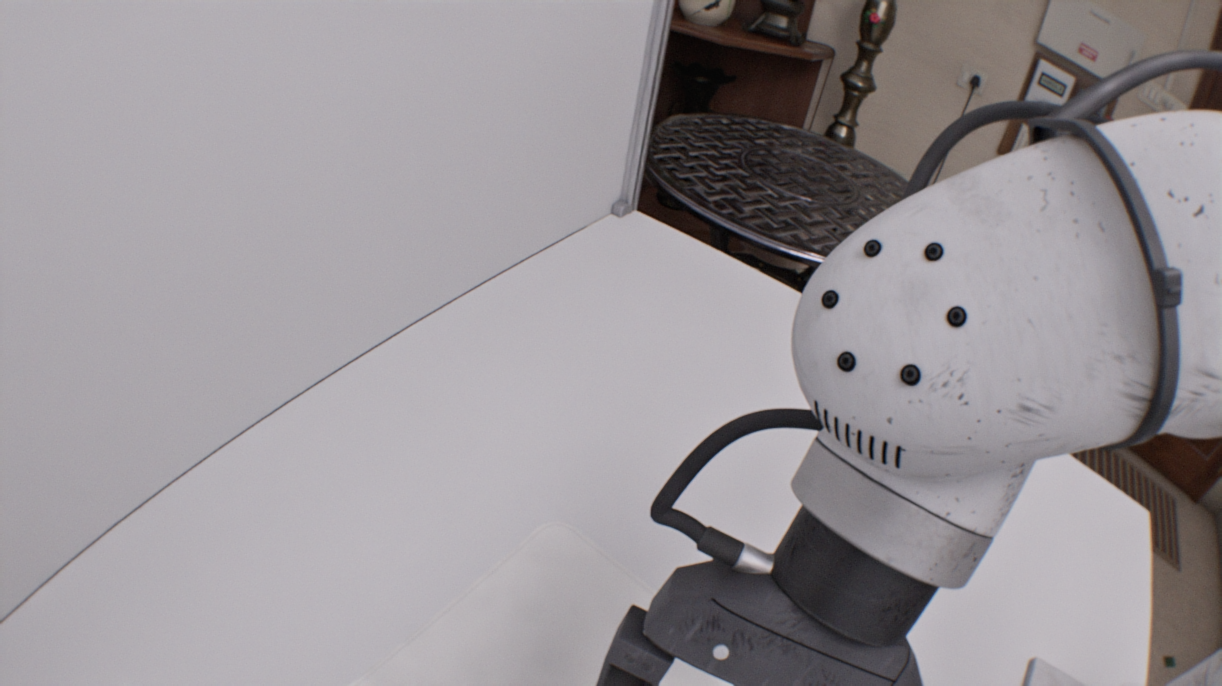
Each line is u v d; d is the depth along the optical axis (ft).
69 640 0.881
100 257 0.895
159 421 1.218
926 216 0.394
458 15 1.401
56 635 0.871
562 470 1.610
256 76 1.028
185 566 1.161
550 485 1.567
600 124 2.260
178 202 1.020
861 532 0.518
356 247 1.575
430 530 1.405
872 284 0.411
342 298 1.626
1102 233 0.285
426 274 1.895
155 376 1.158
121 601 1.026
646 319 2.158
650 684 0.645
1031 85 4.605
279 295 1.415
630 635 0.658
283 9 0.981
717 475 1.670
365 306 1.726
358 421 1.619
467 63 1.536
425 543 1.375
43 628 0.863
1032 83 4.585
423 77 1.438
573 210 2.443
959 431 0.363
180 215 1.041
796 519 0.636
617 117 2.329
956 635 1.330
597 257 2.421
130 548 1.140
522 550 1.396
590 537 1.465
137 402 1.132
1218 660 0.592
